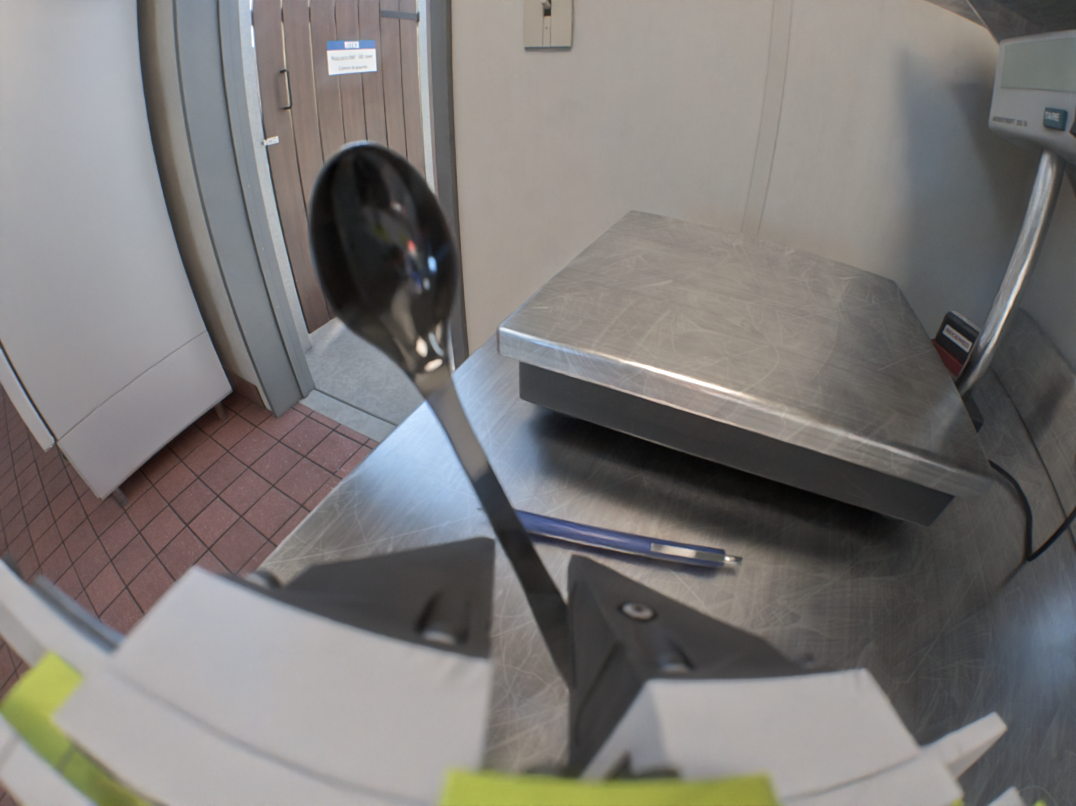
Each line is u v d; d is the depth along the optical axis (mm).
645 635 69
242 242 1206
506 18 480
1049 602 136
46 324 751
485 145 615
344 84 1570
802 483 225
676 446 254
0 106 375
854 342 251
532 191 629
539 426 291
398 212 98
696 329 254
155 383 1180
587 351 235
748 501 240
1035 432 258
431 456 268
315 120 1525
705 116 462
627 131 518
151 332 1124
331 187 85
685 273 321
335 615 50
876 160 386
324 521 225
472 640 54
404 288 106
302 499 1269
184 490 1245
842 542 211
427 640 51
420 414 299
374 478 252
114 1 528
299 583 56
